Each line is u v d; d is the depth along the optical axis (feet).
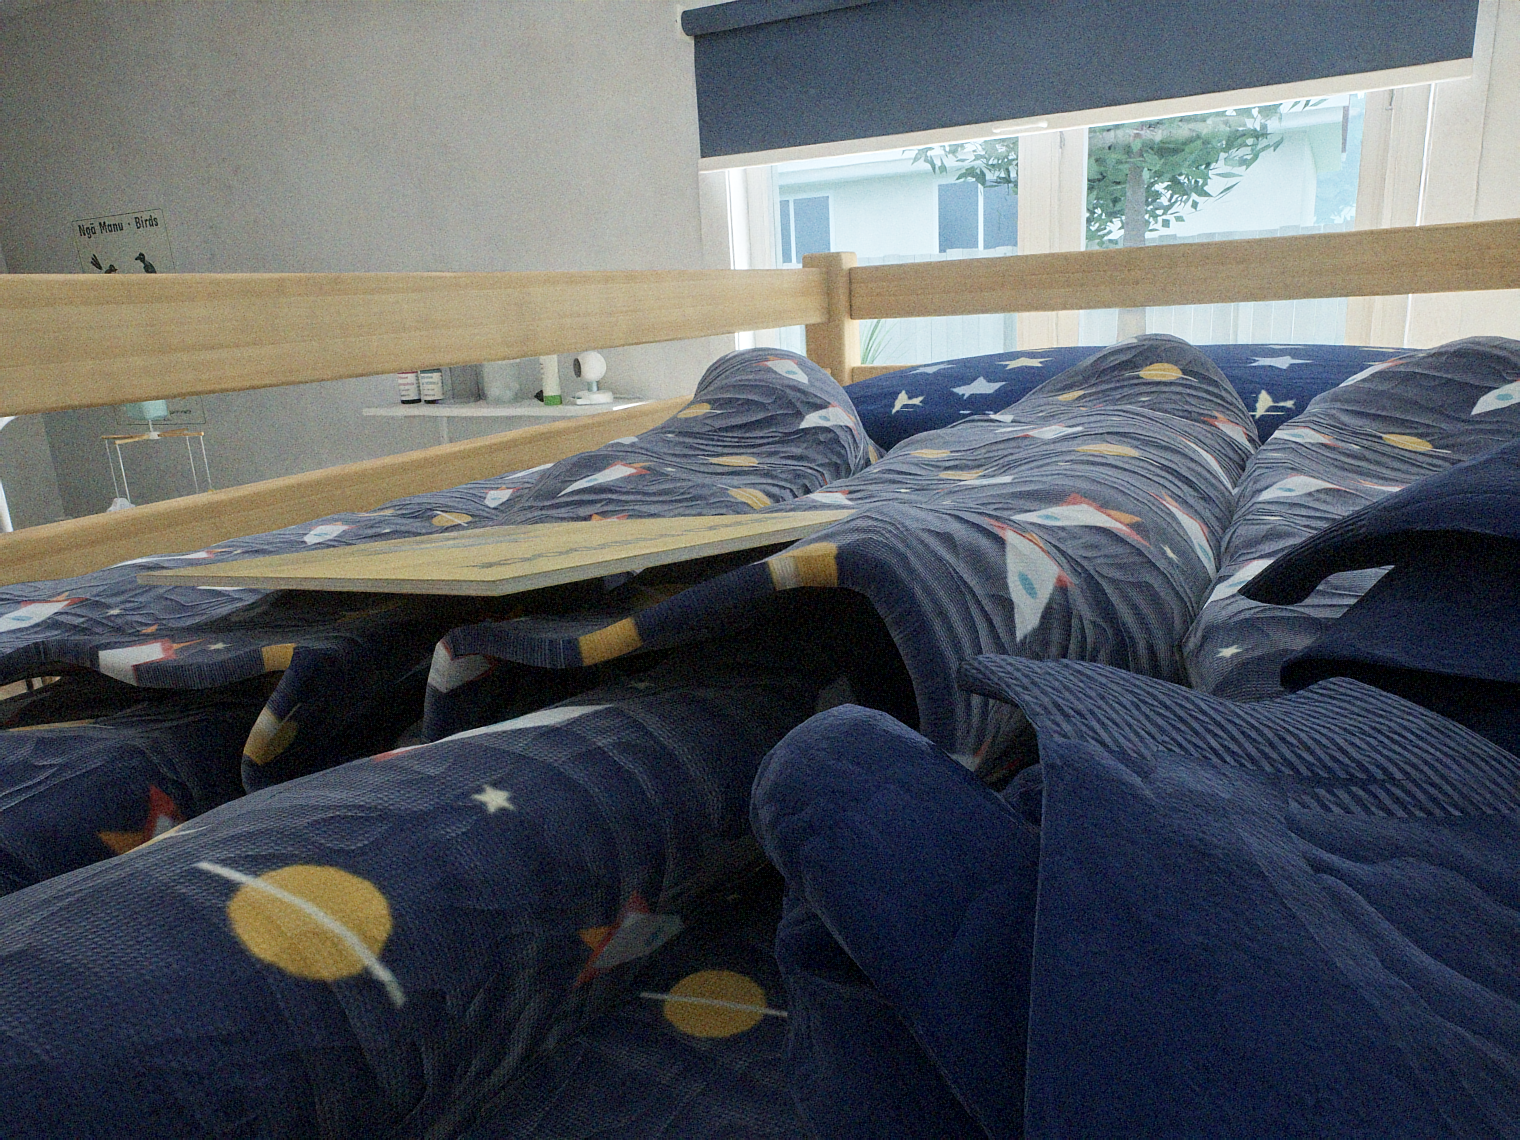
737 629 0.999
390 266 8.643
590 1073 0.788
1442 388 2.095
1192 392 2.259
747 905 0.989
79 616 1.605
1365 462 1.842
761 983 0.888
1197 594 1.170
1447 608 0.683
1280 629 0.949
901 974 0.359
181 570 1.413
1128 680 0.531
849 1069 0.430
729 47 6.787
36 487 11.213
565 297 3.100
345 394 9.220
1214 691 0.885
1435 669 0.645
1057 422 1.936
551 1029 0.790
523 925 0.726
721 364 2.645
